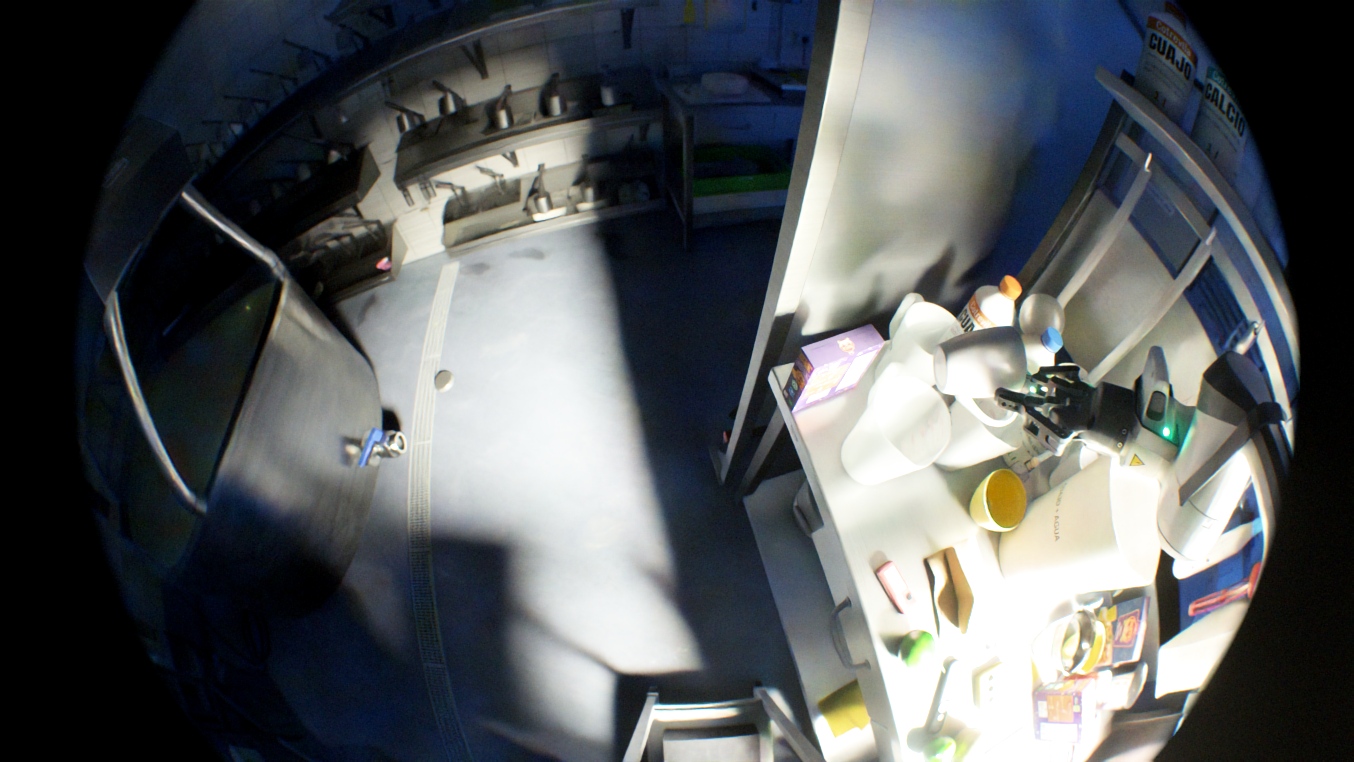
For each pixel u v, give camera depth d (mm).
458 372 1694
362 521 1103
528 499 1367
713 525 1325
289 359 831
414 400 1602
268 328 738
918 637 347
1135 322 342
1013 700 271
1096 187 357
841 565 476
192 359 831
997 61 271
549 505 1357
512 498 1366
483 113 1537
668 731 734
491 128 1503
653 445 1503
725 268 2062
